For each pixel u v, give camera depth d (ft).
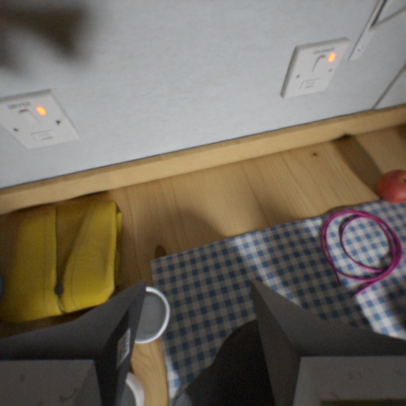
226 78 1.221
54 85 1.030
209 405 0.956
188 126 1.440
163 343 1.226
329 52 1.192
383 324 1.254
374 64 1.397
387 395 0.184
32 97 1.011
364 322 1.259
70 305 1.218
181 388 1.137
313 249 1.451
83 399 0.192
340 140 1.865
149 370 1.176
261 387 0.854
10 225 1.561
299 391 0.218
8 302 1.187
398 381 0.194
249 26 1.029
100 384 0.224
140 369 1.179
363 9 1.094
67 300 1.212
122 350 0.284
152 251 1.463
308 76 1.290
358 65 1.373
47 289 1.225
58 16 0.833
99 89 1.098
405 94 1.673
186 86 1.201
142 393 1.055
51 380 0.193
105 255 1.312
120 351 0.277
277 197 1.630
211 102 1.329
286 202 1.611
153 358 1.200
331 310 1.289
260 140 1.633
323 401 0.180
